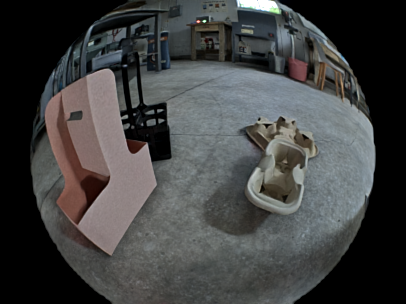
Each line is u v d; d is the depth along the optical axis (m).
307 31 1.547
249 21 2.102
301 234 0.224
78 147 0.194
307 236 0.217
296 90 1.081
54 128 0.145
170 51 3.302
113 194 0.209
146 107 0.449
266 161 0.313
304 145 0.407
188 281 0.178
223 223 0.264
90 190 0.246
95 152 0.184
